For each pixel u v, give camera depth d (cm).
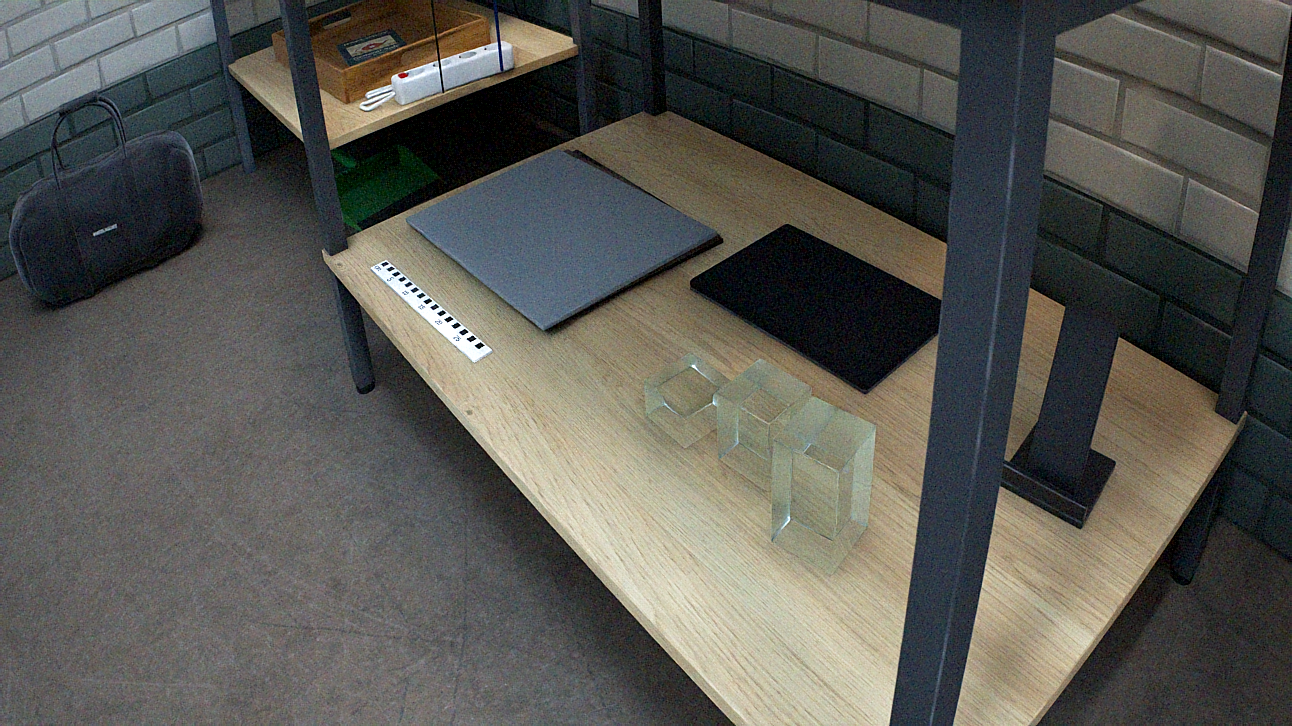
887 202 148.7
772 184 142.9
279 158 234.6
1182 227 105.3
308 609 113.5
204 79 220.4
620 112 205.3
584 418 101.9
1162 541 80.2
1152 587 104.6
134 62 205.9
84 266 179.2
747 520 88.2
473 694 102.6
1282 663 92.2
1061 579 78.5
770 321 111.4
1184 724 89.1
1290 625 96.1
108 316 178.0
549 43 194.2
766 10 157.0
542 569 117.0
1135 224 111.5
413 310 122.1
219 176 230.5
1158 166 105.7
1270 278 82.9
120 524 127.4
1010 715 68.5
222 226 205.5
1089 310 82.4
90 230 177.2
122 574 119.2
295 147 239.4
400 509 127.2
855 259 121.3
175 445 141.8
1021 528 83.8
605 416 101.9
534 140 224.6
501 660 106.2
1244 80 91.5
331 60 201.5
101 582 118.0
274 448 139.5
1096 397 82.3
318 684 104.2
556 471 95.5
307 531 124.7
